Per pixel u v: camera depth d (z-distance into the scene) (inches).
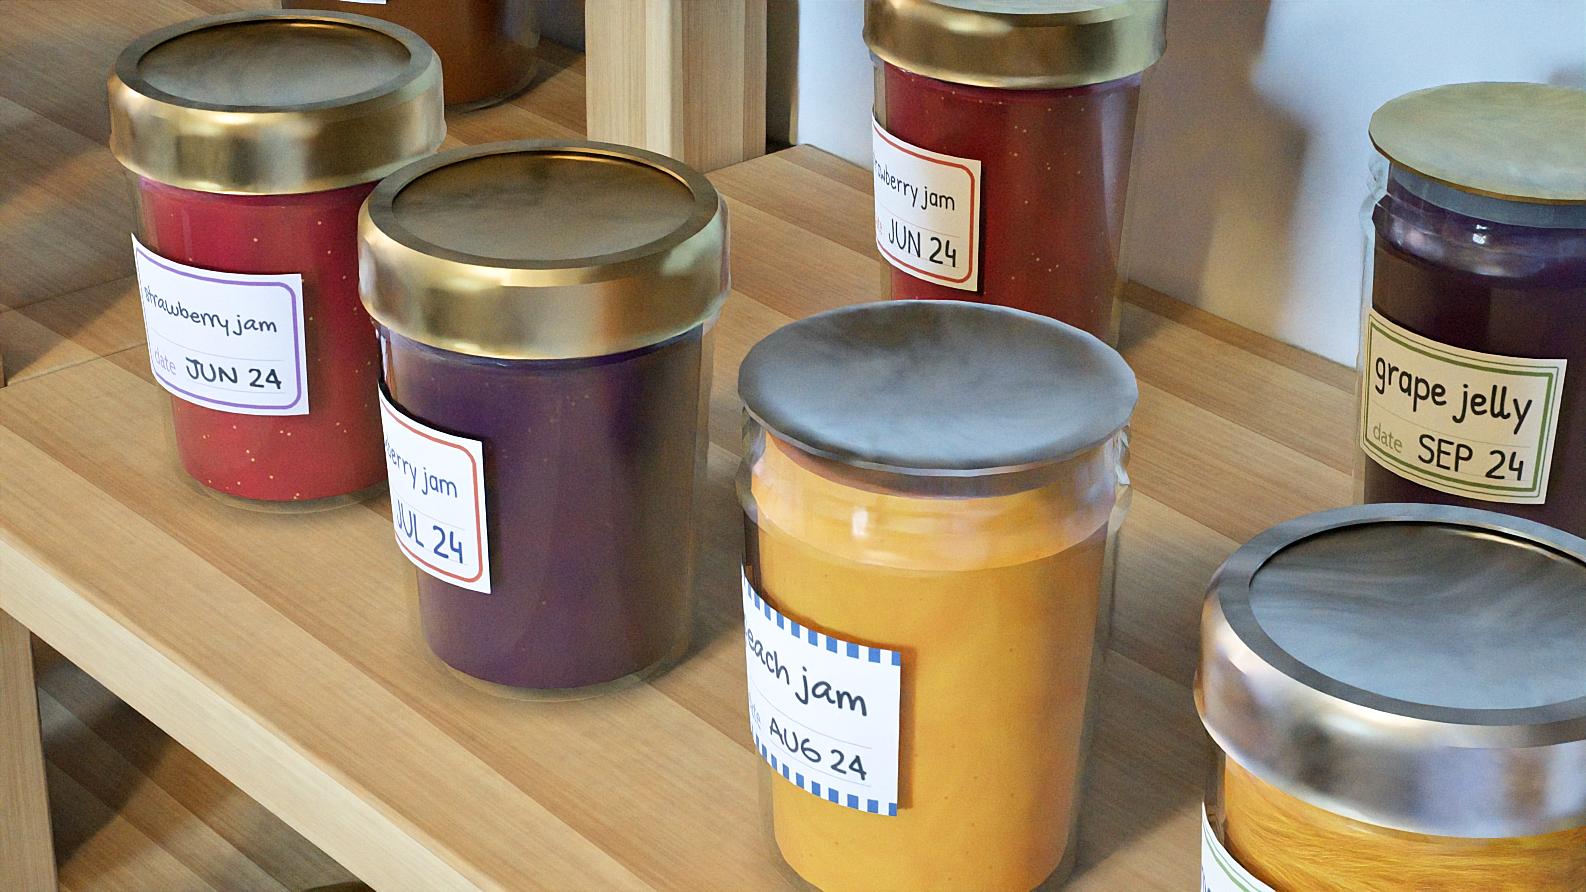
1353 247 30.49
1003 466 20.29
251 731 24.88
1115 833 23.44
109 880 40.66
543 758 24.27
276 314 26.58
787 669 21.50
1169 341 31.41
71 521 27.65
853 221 34.12
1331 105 30.18
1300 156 30.67
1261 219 31.29
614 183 24.66
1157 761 24.35
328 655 25.63
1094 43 28.52
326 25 27.95
